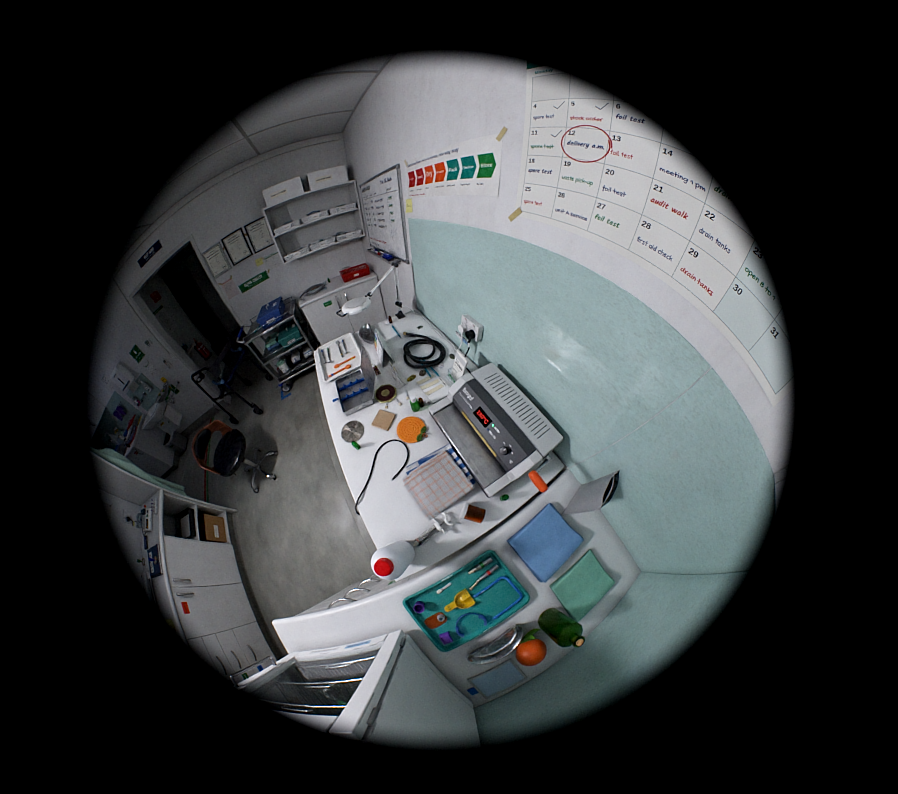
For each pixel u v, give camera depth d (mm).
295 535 1159
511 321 603
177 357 1037
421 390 867
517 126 154
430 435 747
